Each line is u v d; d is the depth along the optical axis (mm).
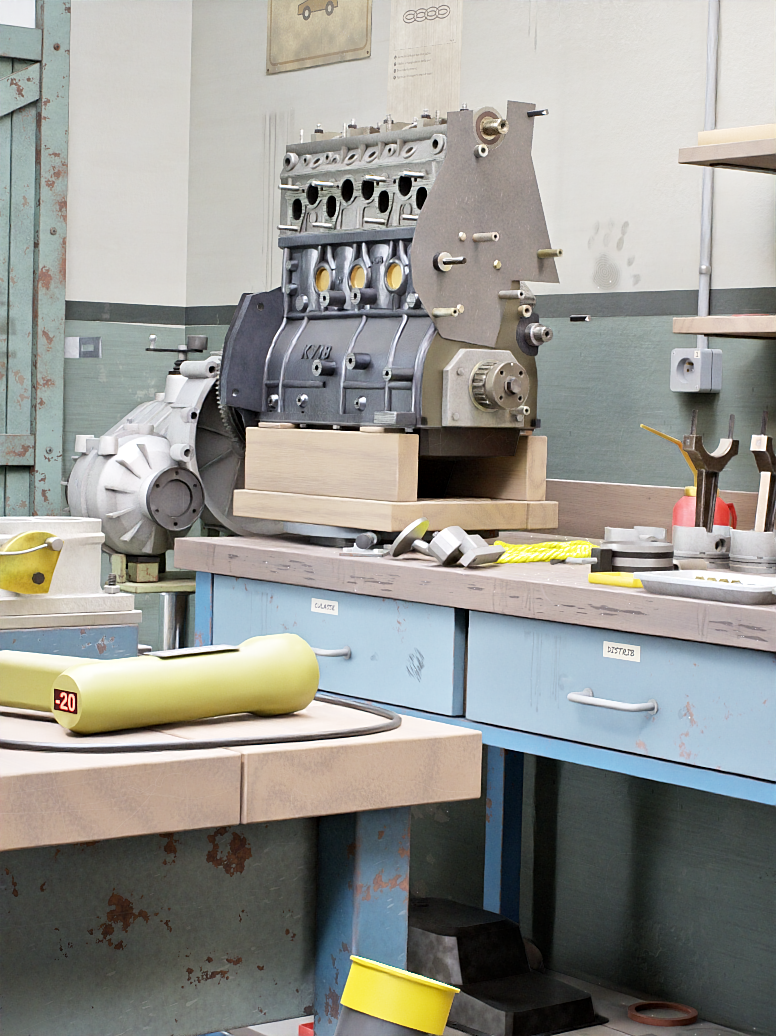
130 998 1246
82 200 4465
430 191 3085
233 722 1316
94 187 4479
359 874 1285
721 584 2458
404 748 1274
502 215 3165
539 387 3745
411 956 3407
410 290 3173
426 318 3147
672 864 3505
